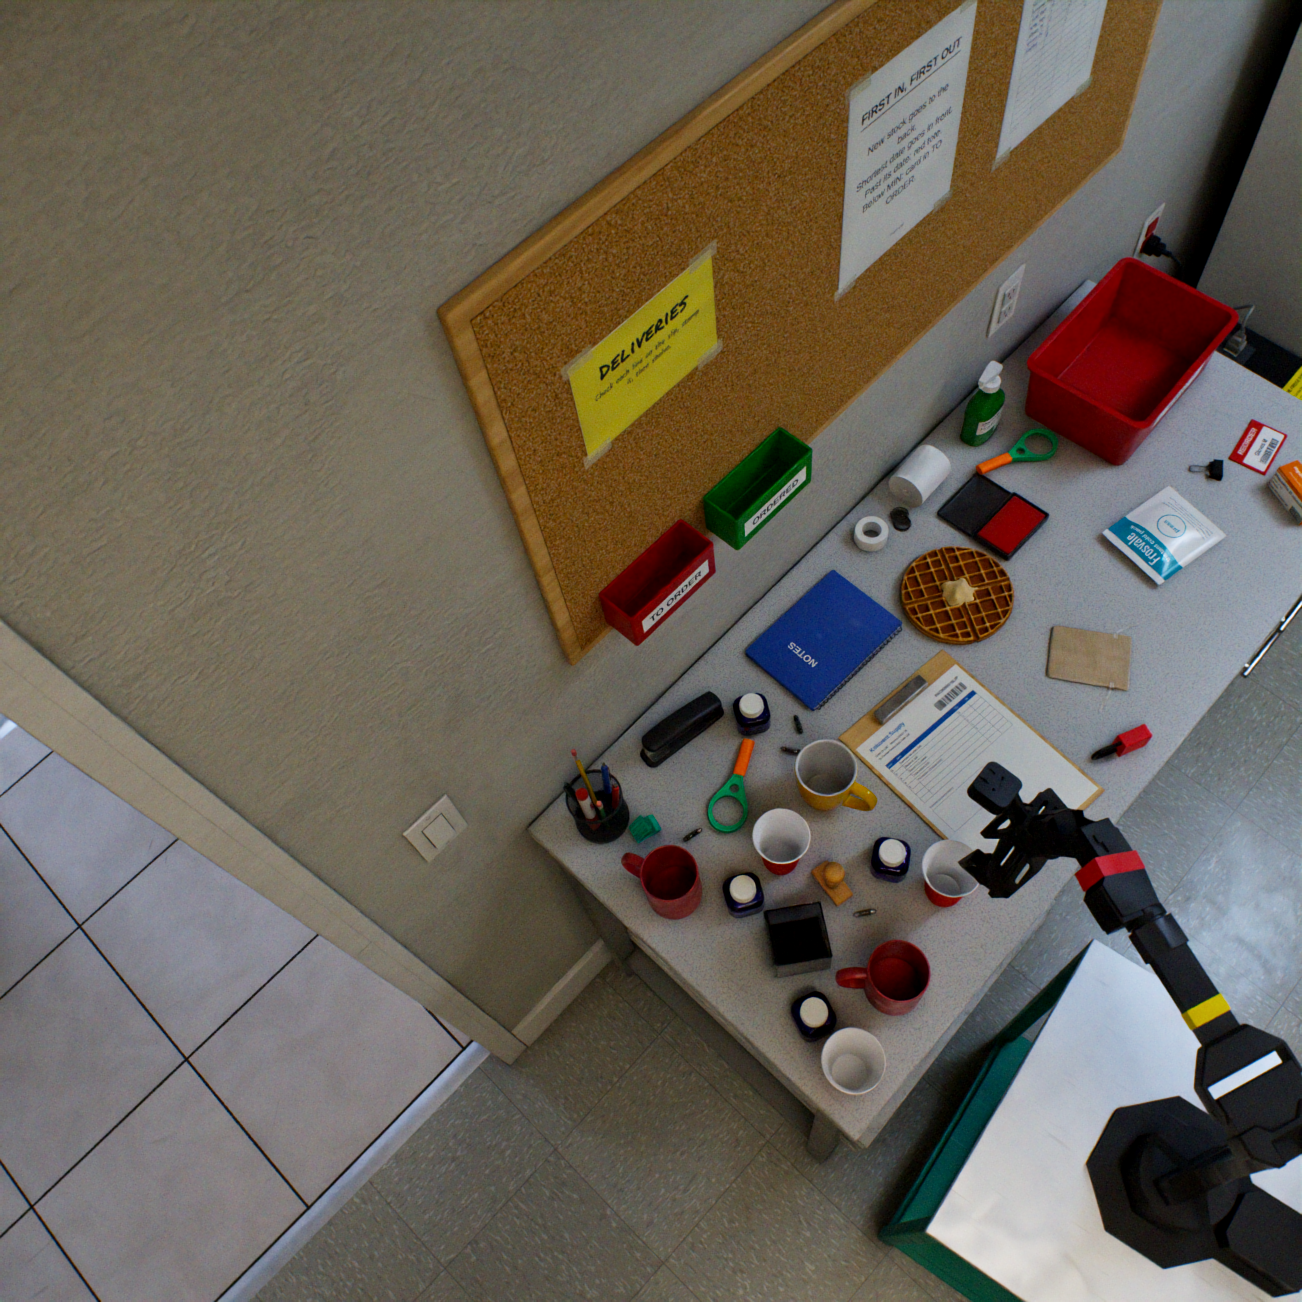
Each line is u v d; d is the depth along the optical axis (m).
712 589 1.741
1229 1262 1.452
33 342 0.707
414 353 0.963
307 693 1.140
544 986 2.346
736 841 1.720
